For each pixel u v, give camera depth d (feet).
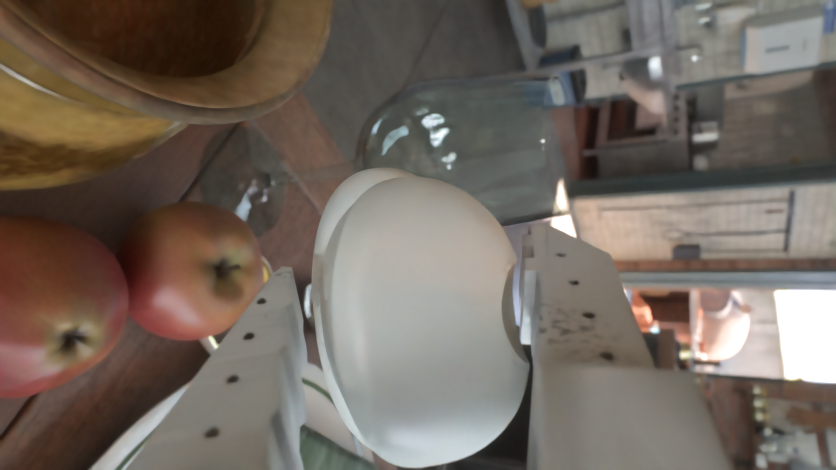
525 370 0.289
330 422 1.251
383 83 6.292
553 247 0.348
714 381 12.603
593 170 17.979
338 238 0.288
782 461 11.046
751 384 12.247
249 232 0.873
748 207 12.973
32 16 0.342
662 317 27.679
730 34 9.955
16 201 0.755
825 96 16.342
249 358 0.269
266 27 0.570
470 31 8.734
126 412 0.886
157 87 0.415
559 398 0.189
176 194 0.984
